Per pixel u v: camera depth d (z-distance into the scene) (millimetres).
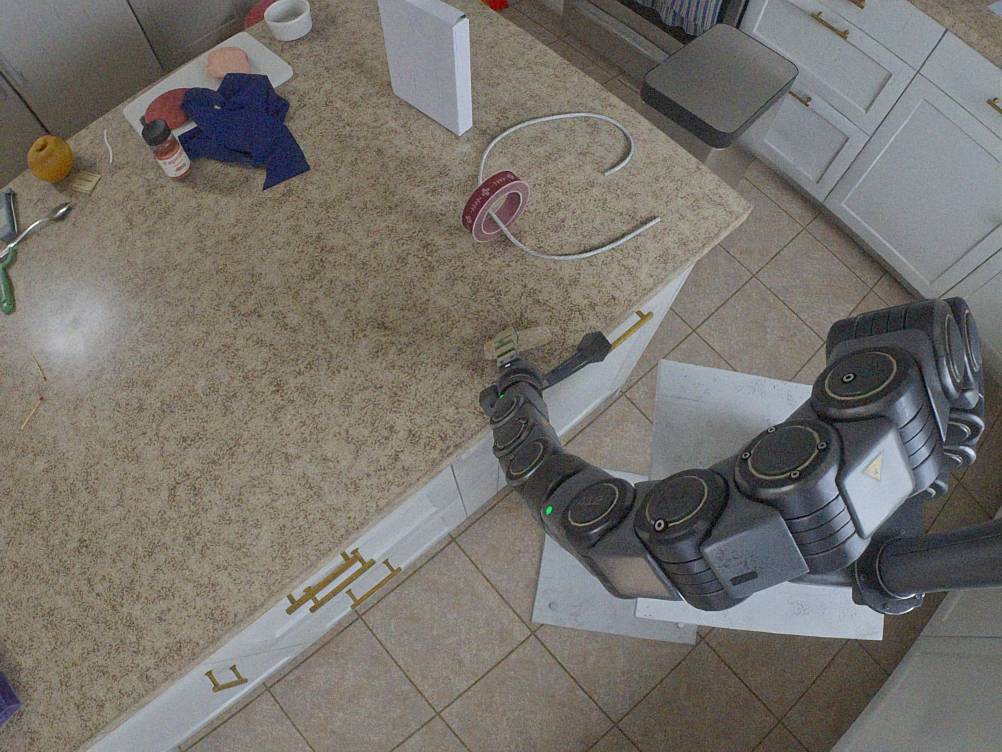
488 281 787
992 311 1524
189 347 745
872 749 1091
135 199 846
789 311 1816
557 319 766
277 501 668
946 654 1152
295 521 659
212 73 922
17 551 627
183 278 787
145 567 630
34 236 821
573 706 1367
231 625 610
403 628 1439
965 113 1250
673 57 1361
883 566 459
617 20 2005
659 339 1770
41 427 695
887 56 1334
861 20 1326
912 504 497
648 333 1236
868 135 1546
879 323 281
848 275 1878
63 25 1540
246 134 880
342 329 757
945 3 1133
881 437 228
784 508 233
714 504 252
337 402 718
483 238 790
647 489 300
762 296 1836
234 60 923
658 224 829
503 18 1014
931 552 398
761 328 1790
